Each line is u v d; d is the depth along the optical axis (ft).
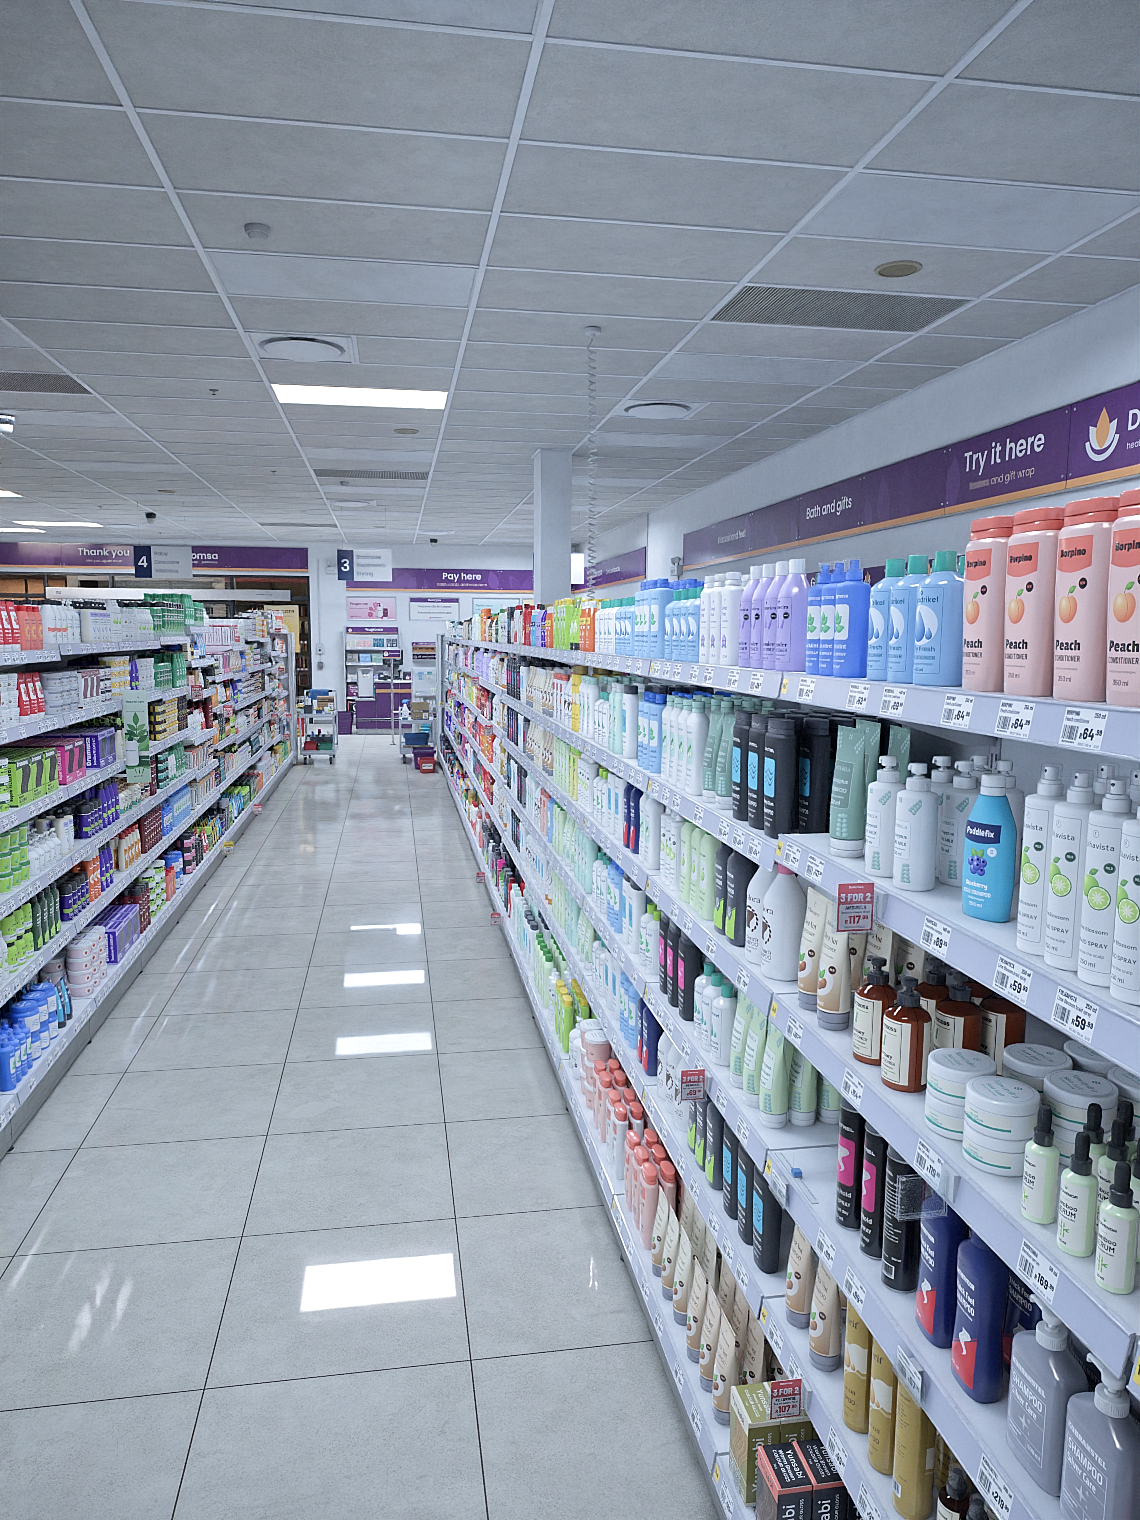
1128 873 3.124
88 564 59.408
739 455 30.845
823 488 27.063
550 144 11.233
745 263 14.853
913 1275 4.740
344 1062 13.430
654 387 22.386
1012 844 3.991
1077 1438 3.444
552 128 10.916
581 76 9.895
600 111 10.555
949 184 12.165
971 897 4.100
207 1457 7.000
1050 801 3.551
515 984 16.445
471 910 20.807
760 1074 6.542
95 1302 8.607
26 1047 11.643
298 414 25.357
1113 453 16.212
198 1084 12.754
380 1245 9.429
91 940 14.277
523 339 18.773
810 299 16.422
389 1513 6.563
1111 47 9.359
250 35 9.246
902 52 9.451
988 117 10.630
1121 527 3.127
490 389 22.660
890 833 4.744
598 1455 7.036
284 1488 6.750
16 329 18.233
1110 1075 4.154
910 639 4.489
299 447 29.769
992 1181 3.907
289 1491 6.727
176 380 21.997
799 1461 5.551
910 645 4.492
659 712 8.823
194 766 22.599
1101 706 3.130
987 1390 4.050
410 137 11.135
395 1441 7.147
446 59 9.614
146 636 18.460
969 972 3.841
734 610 6.789
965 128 10.864
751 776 6.396
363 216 13.264
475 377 21.605
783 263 14.860
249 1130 11.587
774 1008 5.869
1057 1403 3.585
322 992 16.030
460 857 25.699
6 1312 8.474
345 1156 11.025
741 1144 6.749
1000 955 3.677
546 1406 7.479
